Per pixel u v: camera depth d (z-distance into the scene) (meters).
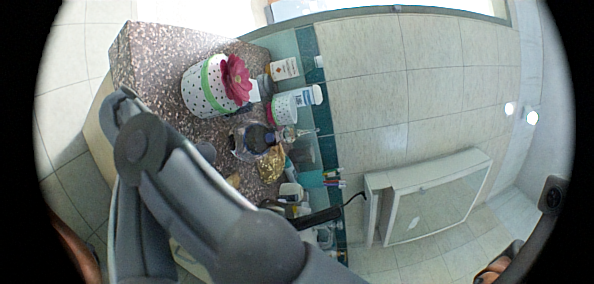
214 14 1.233
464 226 0.591
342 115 0.552
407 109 0.511
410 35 0.416
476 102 0.443
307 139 0.603
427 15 0.374
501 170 0.535
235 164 0.244
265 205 0.284
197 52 0.181
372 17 0.417
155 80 0.116
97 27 0.239
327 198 0.705
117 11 0.322
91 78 0.271
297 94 0.450
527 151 0.439
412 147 0.561
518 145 0.451
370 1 2.871
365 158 0.604
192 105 0.158
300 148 0.539
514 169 0.512
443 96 0.469
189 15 0.903
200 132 0.179
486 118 0.454
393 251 0.692
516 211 0.376
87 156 0.248
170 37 0.131
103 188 0.294
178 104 0.148
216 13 1.264
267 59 0.471
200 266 0.334
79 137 0.218
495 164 0.523
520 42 0.258
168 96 0.134
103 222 0.237
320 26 0.452
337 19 0.436
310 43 0.476
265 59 0.453
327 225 0.646
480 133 0.485
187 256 0.312
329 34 0.458
